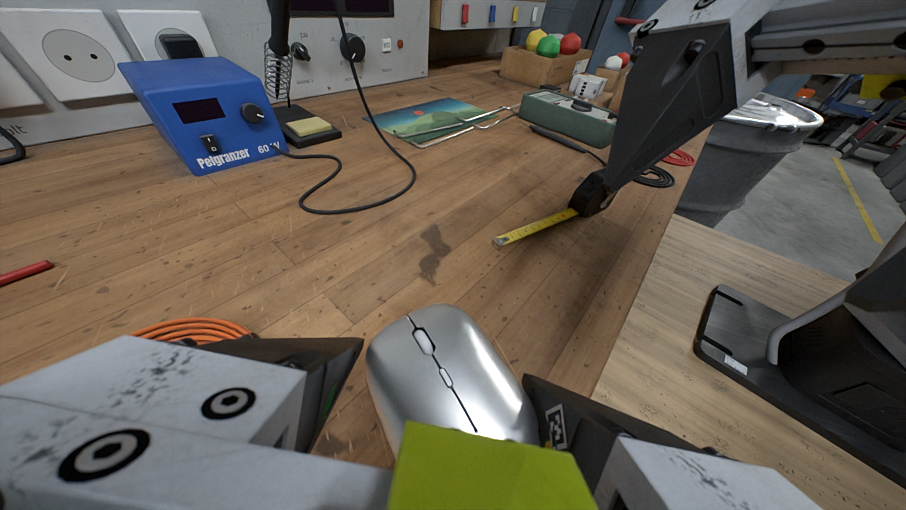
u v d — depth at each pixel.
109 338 0.183
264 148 0.356
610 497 0.067
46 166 0.308
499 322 0.219
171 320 0.183
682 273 0.363
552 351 0.205
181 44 0.357
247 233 0.263
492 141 0.468
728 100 0.117
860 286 0.063
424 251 0.267
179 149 0.302
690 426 0.231
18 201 0.266
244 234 0.262
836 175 2.863
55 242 0.235
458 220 0.307
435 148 0.430
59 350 0.176
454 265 0.258
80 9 0.307
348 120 0.476
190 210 0.279
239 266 0.235
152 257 0.233
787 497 0.063
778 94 1.429
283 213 0.288
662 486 0.058
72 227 0.249
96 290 0.207
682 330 0.299
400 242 0.273
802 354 0.256
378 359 0.119
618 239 0.308
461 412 0.105
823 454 0.225
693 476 0.062
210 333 0.181
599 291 0.251
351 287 0.230
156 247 0.241
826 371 0.233
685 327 0.302
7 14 0.278
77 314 0.193
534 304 0.234
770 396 0.248
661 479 0.059
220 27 0.399
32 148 0.330
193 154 0.311
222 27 0.400
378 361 0.119
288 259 0.245
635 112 0.122
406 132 0.458
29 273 0.208
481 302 0.231
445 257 0.264
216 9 0.387
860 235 2.072
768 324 0.302
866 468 0.221
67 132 0.346
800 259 1.798
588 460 0.078
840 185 2.691
